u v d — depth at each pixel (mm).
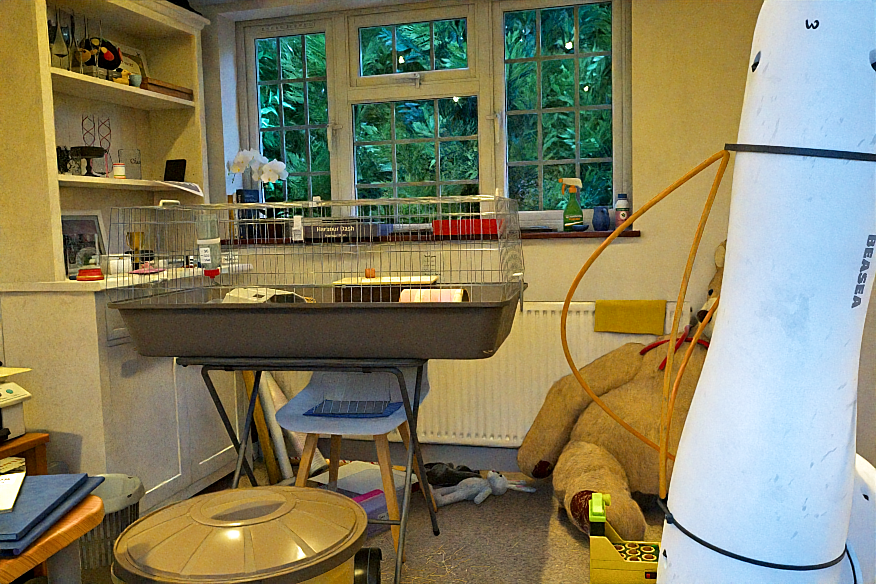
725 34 2957
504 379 3228
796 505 510
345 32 3513
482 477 3249
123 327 2601
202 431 3054
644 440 729
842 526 527
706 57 2982
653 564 2232
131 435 2640
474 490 2977
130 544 1404
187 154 3336
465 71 3396
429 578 2354
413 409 2468
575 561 2444
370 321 2148
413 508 2932
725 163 543
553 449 2964
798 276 497
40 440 2172
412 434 2342
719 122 2992
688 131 3025
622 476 2671
